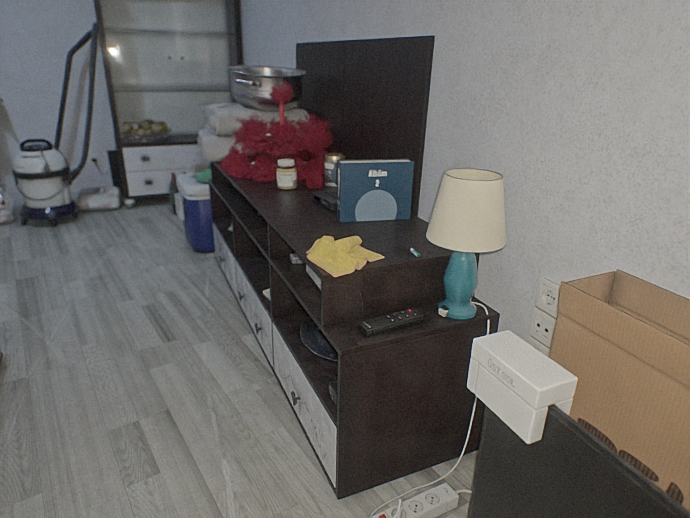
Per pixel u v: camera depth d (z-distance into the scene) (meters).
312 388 1.361
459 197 1.108
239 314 2.265
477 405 1.379
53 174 3.239
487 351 0.862
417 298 1.290
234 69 2.370
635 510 0.664
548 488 0.813
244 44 3.654
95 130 3.849
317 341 1.513
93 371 1.836
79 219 3.507
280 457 1.461
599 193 1.052
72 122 3.744
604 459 0.700
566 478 0.773
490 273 1.420
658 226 0.943
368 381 1.174
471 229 1.111
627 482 0.669
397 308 1.274
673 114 0.889
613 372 0.883
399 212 1.549
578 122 1.076
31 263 2.760
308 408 1.420
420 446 1.341
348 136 2.128
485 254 1.429
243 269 2.062
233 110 2.271
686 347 0.746
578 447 0.741
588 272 1.106
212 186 2.516
